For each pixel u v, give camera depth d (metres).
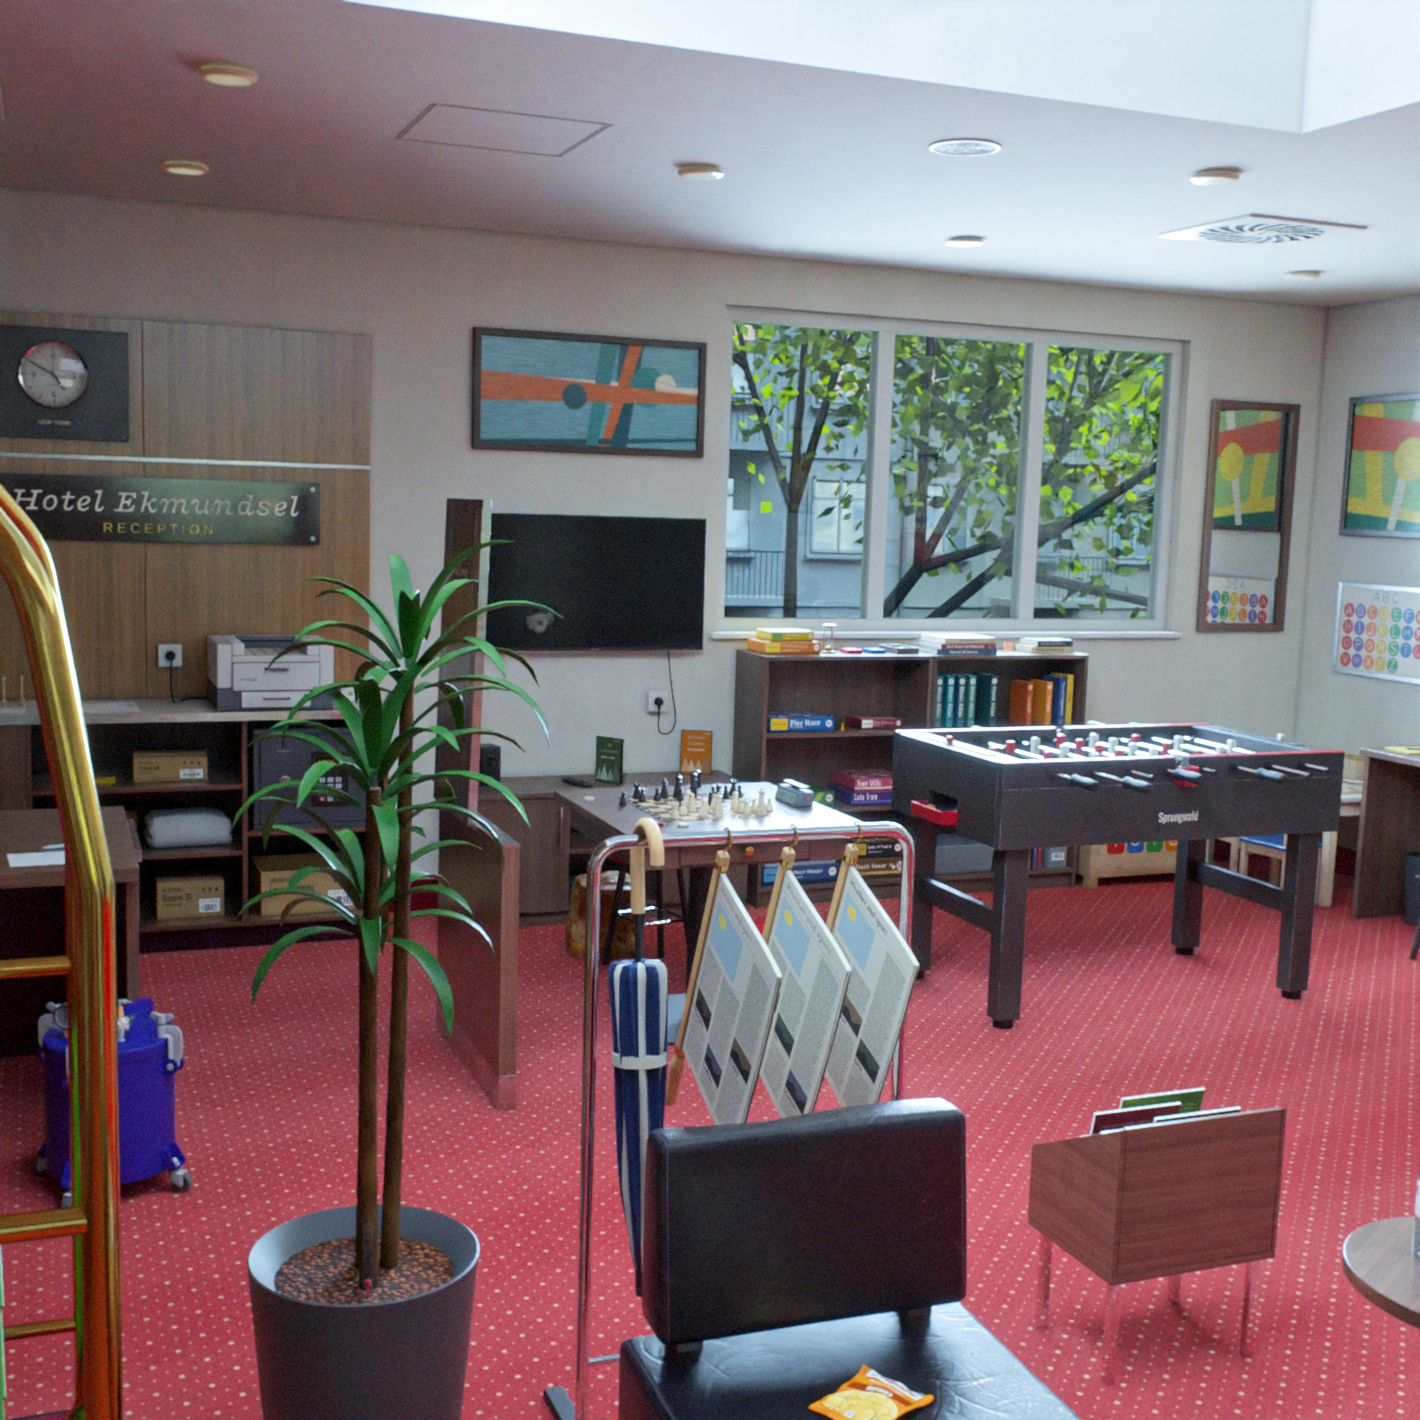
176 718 5.996
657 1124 2.954
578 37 3.810
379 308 6.521
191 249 6.240
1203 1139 3.284
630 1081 2.943
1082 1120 4.738
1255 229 5.992
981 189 5.467
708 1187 2.487
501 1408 3.150
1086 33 4.252
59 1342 3.342
